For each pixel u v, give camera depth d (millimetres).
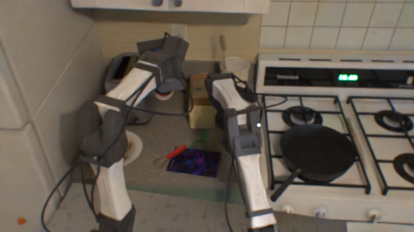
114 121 796
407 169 1398
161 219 1157
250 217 955
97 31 1598
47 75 1165
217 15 1575
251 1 1201
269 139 1454
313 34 1605
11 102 982
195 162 1353
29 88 1062
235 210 1184
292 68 1609
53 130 1217
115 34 1651
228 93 1088
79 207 1190
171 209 1185
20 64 1014
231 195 1379
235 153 987
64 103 1292
